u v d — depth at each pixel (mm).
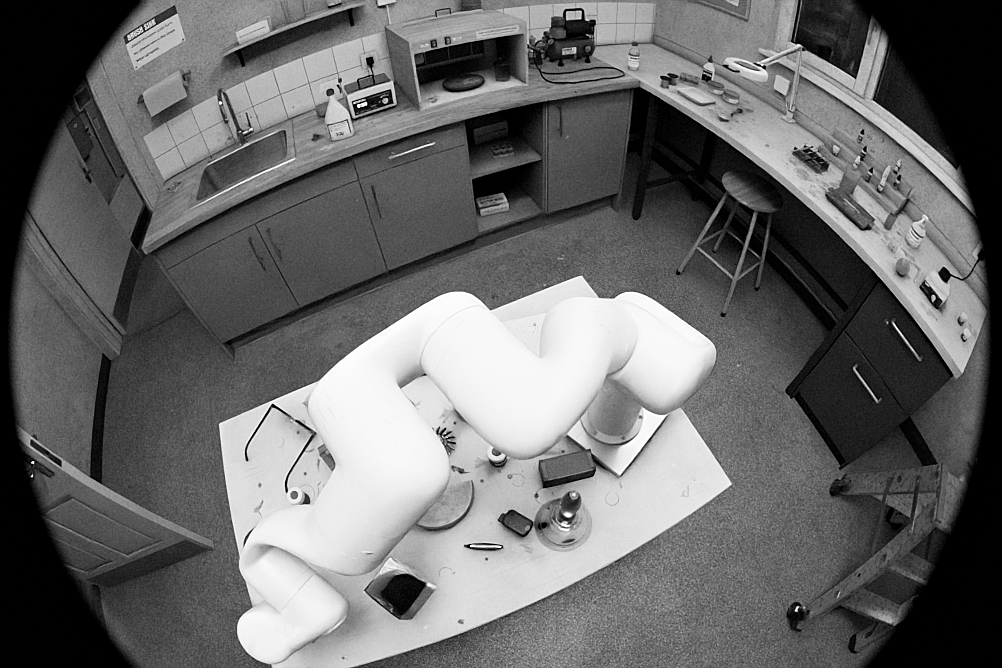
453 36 1469
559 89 1756
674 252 2362
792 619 1174
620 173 2346
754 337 1990
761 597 1272
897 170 1173
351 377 345
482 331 377
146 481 1667
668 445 794
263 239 1699
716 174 2425
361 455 312
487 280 2301
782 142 1501
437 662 1257
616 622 1311
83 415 1681
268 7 1344
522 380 348
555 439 343
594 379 352
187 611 1294
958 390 1151
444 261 2388
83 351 1848
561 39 1849
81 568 1071
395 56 1712
